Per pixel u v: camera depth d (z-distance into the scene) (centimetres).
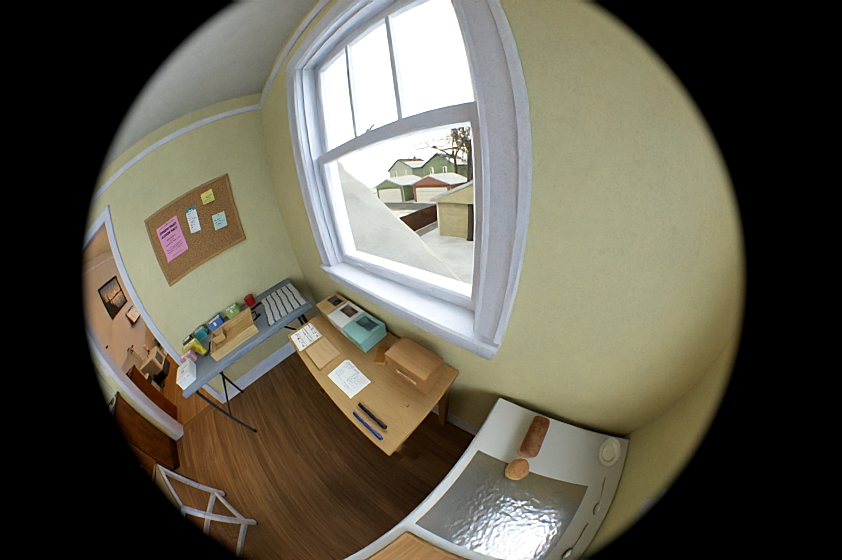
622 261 18.7
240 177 89.7
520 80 14.3
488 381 57.4
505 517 17.0
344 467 75.7
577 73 8.6
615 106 8.0
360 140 49.0
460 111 28.9
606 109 9.5
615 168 13.8
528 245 30.3
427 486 65.2
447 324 52.1
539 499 18.5
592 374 29.3
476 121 28.5
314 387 130.5
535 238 28.8
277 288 132.8
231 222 95.0
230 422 82.9
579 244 23.6
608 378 26.0
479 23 9.5
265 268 128.8
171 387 78.9
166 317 56.4
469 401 74.1
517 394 50.8
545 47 8.3
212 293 93.0
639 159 9.8
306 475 65.2
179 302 67.6
